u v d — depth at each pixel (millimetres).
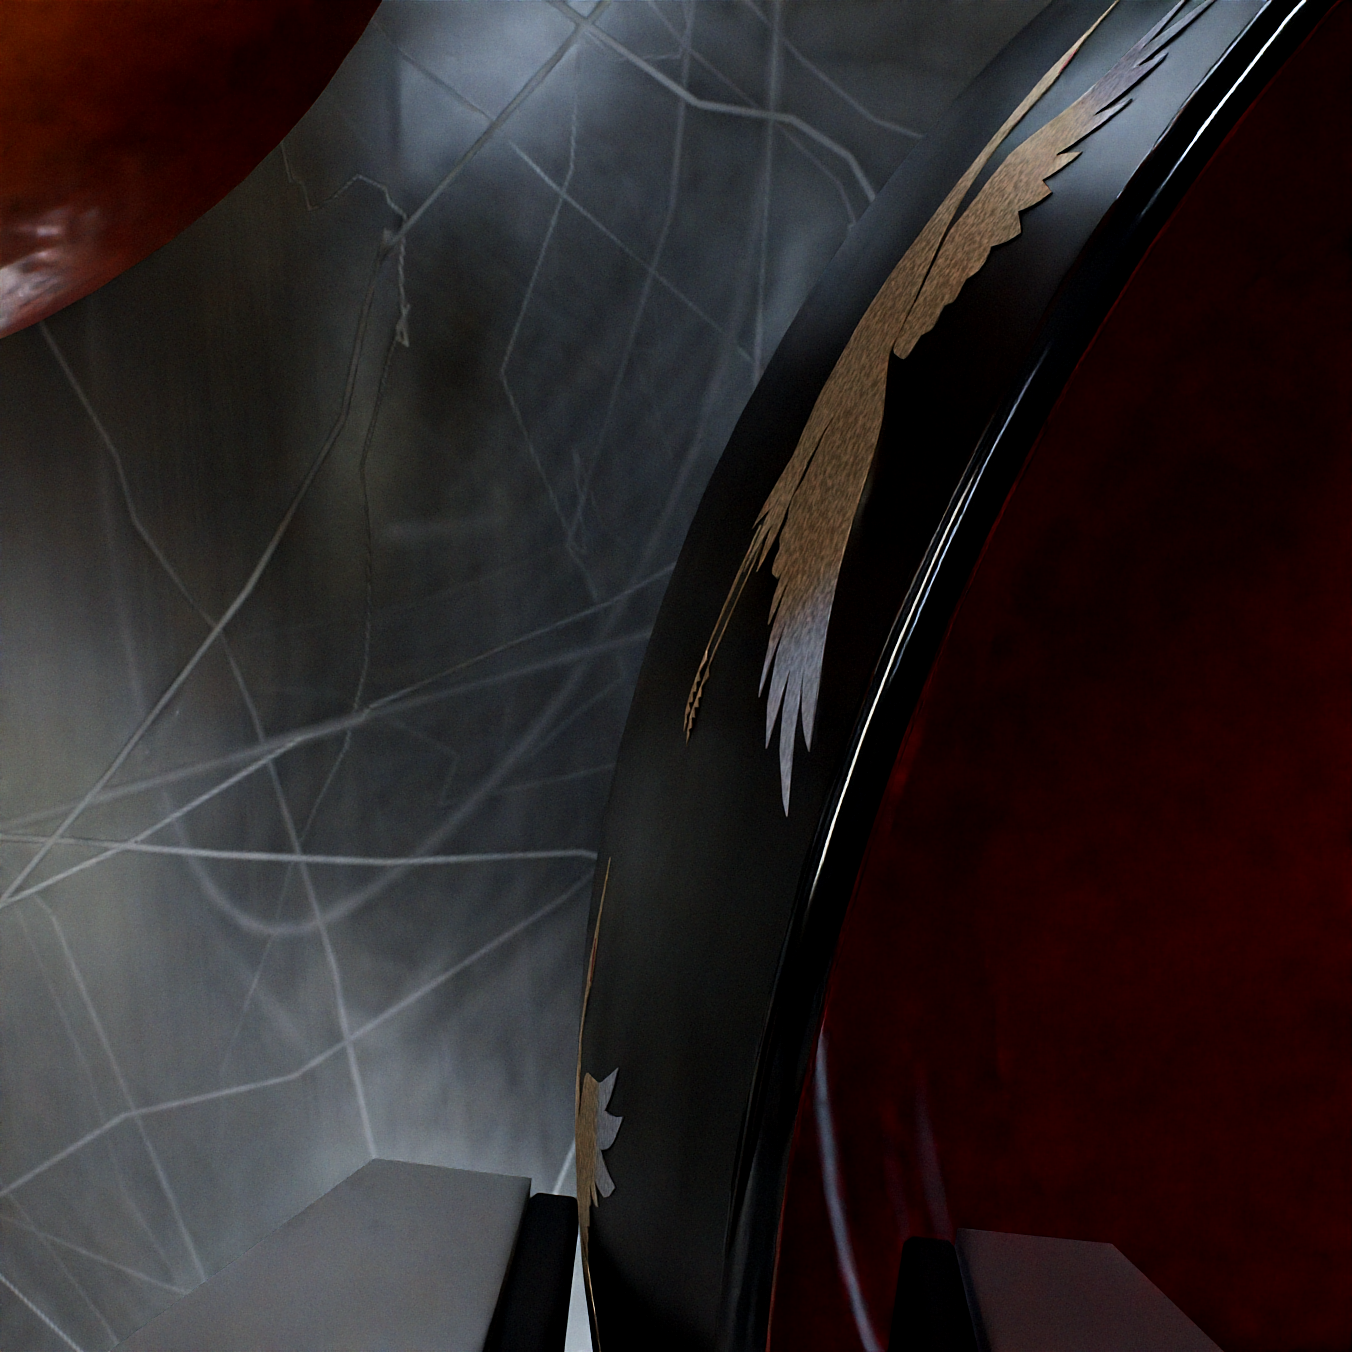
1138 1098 137
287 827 147
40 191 94
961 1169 133
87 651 142
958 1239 110
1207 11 78
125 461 141
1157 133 75
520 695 149
